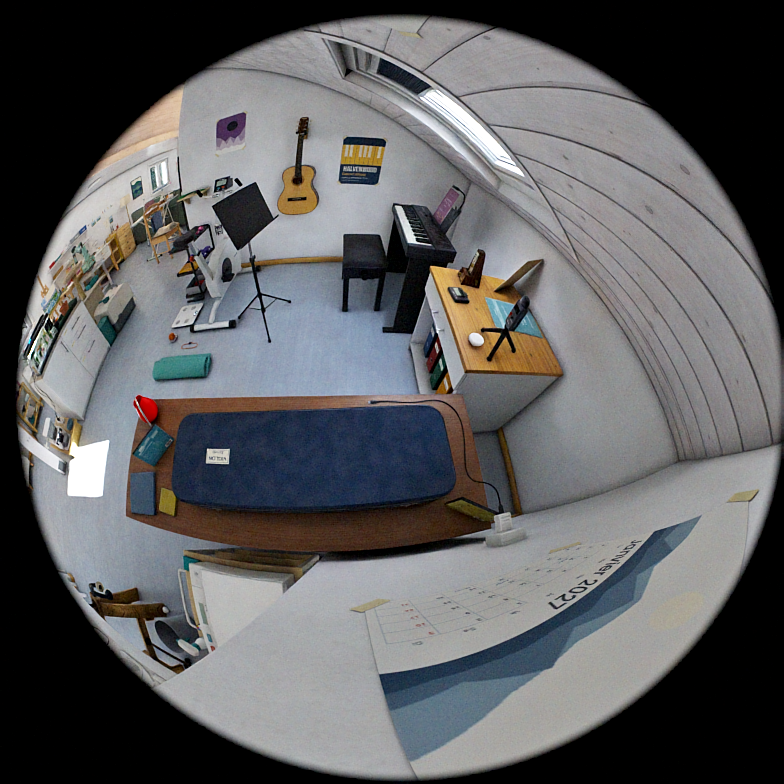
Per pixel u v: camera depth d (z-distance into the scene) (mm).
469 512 664
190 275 2006
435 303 1275
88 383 965
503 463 1596
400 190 1760
